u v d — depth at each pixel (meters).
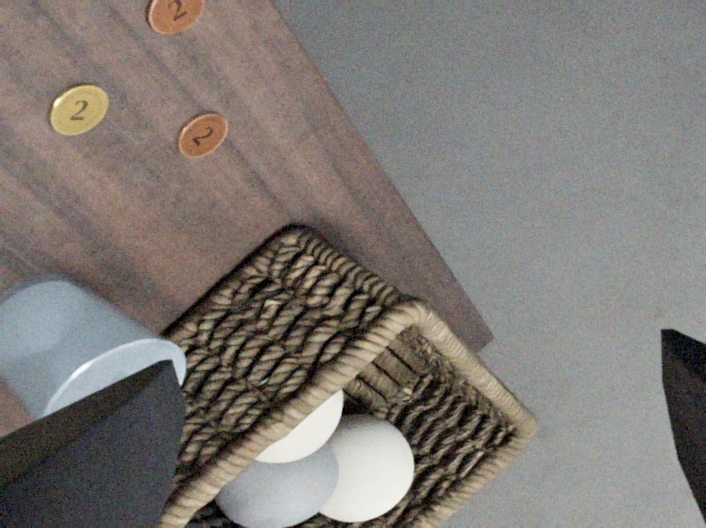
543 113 0.968
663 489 0.811
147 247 0.595
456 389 0.814
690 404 0.163
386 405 0.824
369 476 0.746
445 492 0.792
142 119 0.541
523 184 0.943
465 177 0.960
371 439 0.754
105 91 0.518
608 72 0.969
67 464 0.154
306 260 0.634
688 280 0.872
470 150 0.970
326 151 0.632
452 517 0.839
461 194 0.954
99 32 0.496
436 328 0.627
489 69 1.001
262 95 0.577
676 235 0.891
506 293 0.905
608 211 0.914
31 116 0.502
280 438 0.598
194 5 0.515
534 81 0.984
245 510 0.692
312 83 0.593
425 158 0.978
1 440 0.157
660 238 0.893
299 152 0.620
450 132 0.983
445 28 1.032
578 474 0.830
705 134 0.922
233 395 0.611
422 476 0.801
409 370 0.817
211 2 0.522
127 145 0.545
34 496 0.146
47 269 0.563
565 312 0.886
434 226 0.947
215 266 0.637
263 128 0.592
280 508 0.690
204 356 0.630
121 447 0.168
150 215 0.582
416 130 0.992
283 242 0.642
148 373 0.182
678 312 0.863
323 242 0.642
